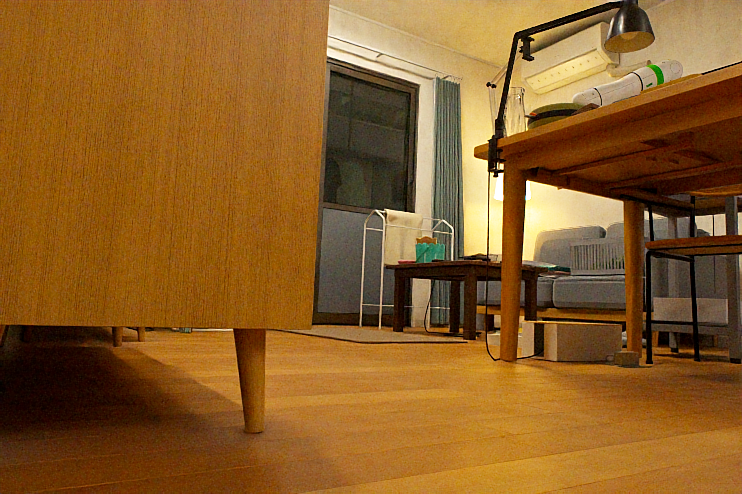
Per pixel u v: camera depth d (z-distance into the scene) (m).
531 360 1.878
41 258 0.547
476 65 4.965
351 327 3.809
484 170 4.926
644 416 0.922
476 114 4.923
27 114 0.550
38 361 1.278
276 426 0.729
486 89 5.010
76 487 0.470
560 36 4.520
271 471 0.537
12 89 0.544
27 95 0.551
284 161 0.692
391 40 4.485
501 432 0.754
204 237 0.633
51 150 0.558
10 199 0.537
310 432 0.704
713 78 1.247
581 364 1.813
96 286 0.571
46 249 0.550
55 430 0.657
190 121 0.634
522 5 4.086
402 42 4.542
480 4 4.098
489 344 2.604
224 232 0.646
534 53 4.672
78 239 0.566
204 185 0.637
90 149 0.577
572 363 1.834
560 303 3.486
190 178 0.629
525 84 4.780
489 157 1.813
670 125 1.419
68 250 0.560
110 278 0.579
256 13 0.686
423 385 1.169
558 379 1.379
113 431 0.665
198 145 0.637
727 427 0.860
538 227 4.744
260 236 0.669
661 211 2.644
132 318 0.587
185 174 0.627
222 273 0.641
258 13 0.688
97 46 0.588
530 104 4.957
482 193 4.894
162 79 0.621
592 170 1.952
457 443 0.681
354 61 4.282
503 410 0.919
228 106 0.659
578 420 0.862
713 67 3.624
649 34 1.739
